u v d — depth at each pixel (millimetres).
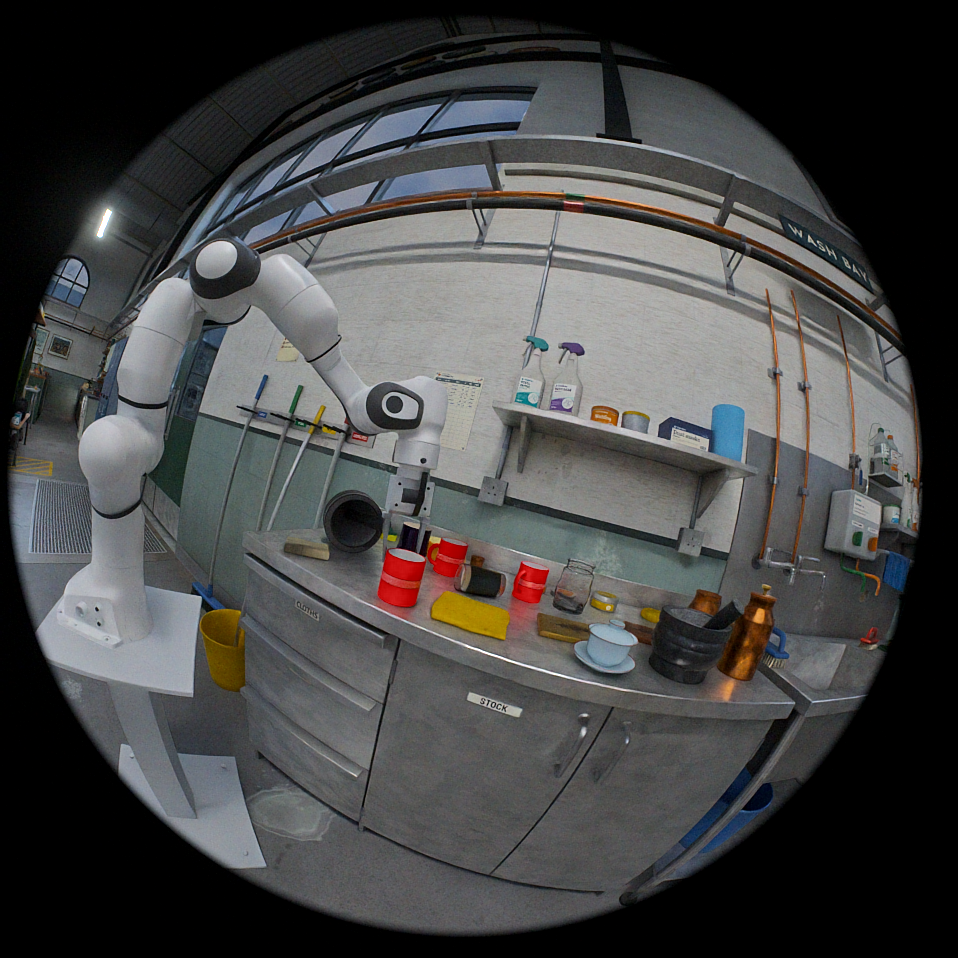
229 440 1611
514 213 1227
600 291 1076
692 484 920
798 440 780
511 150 974
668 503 940
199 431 1761
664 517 940
